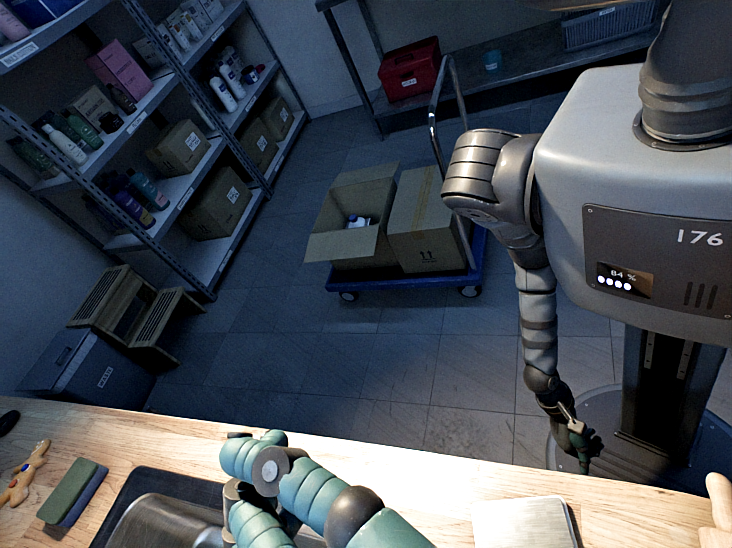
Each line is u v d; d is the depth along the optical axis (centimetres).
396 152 276.4
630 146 34.2
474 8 266.6
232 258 278.6
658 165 32.0
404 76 277.7
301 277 237.9
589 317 156.3
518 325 165.9
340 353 192.8
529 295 73.7
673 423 91.5
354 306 207.3
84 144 220.0
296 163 323.7
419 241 164.4
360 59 310.7
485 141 45.4
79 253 231.1
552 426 85.6
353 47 305.1
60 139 192.2
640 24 217.7
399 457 59.2
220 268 261.4
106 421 88.8
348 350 192.0
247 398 199.3
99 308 213.0
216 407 203.7
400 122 297.5
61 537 75.1
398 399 167.0
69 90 231.5
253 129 303.0
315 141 333.0
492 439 144.0
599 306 47.6
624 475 105.0
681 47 27.8
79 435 89.6
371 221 206.6
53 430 94.1
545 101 245.0
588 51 222.9
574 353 150.5
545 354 75.5
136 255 259.9
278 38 313.9
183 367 231.4
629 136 34.9
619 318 47.0
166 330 258.6
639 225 35.7
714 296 37.3
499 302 175.4
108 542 70.3
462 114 159.3
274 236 274.6
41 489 84.3
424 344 177.4
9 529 81.3
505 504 49.0
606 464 107.9
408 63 255.3
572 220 40.5
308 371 194.1
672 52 28.4
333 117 345.9
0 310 200.6
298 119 346.3
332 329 203.9
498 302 175.5
